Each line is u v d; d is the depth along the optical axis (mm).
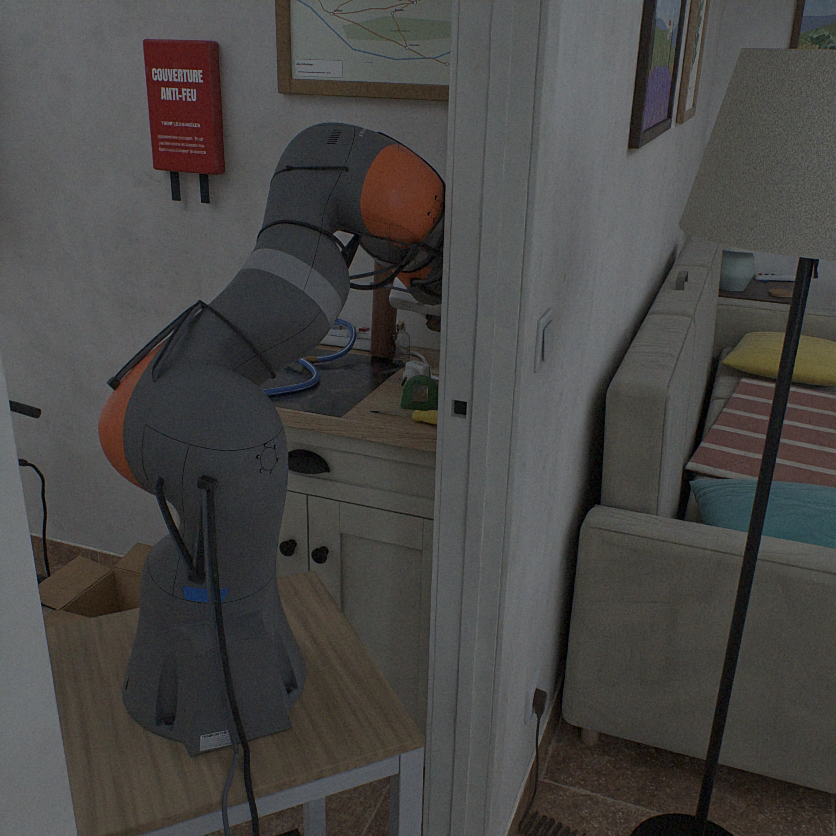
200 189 2168
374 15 1890
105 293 2404
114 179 2270
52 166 2321
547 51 1106
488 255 1204
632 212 2171
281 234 1139
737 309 3597
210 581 992
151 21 2085
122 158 2240
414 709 1937
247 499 1033
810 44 3868
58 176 2326
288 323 1111
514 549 1397
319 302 1127
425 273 1582
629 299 2386
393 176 1176
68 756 1096
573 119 1369
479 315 1239
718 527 1908
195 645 1067
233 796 1046
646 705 2003
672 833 1884
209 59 2025
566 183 1394
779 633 1833
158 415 1018
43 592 2345
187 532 1056
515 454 1309
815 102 1155
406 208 1188
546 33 1096
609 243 1903
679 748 2014
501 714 1512
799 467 2529
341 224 1233
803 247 1183
